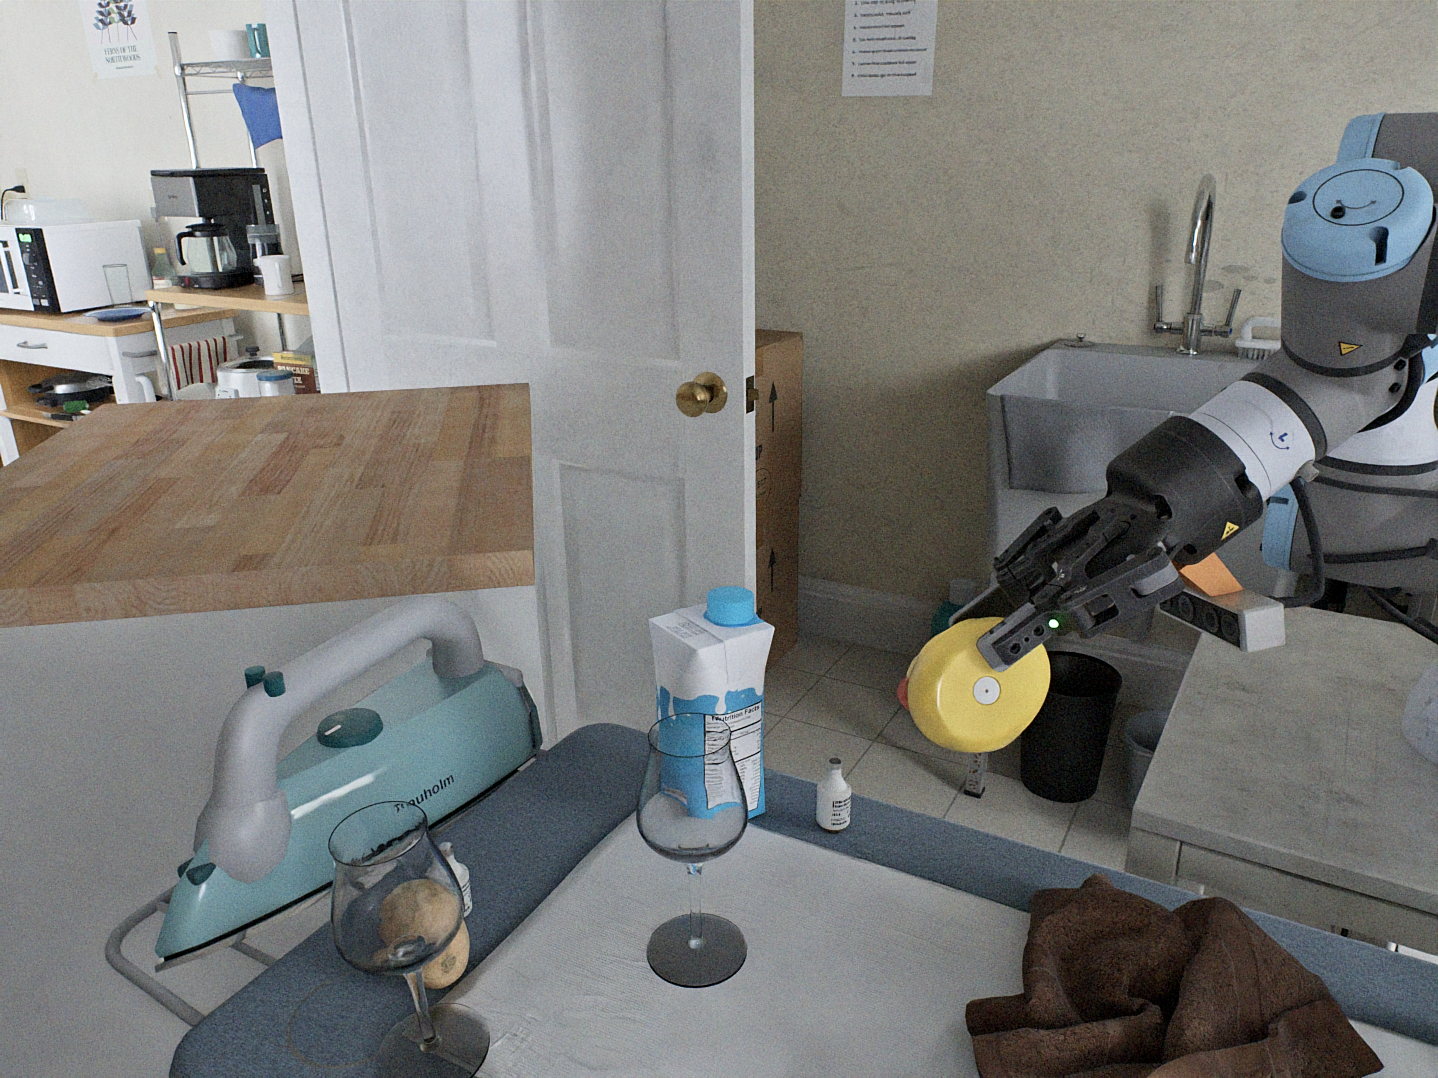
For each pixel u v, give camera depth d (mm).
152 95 3605
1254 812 704
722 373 1620
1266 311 2178
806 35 2462
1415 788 727
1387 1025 534
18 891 1061
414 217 1856
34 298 3472
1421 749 765
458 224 1808
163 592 984
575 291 1722
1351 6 1958
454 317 1879
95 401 3813
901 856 663
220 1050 530
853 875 644
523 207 1721
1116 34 2156
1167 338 2286
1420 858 658
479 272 1822
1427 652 913
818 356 2699
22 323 3476
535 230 1725
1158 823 706
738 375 1606
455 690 754
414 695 748
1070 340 2338
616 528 1832
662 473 1739
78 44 3708
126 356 3305
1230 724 808
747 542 1700
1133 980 512
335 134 1888
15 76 3934
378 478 1256
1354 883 652
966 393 2540
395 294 1940
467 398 1637
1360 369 563
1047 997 500
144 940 1104
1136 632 2167
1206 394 2167
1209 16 2070
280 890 640
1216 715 820
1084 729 2114
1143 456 590
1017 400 1874
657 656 666
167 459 1345
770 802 718
